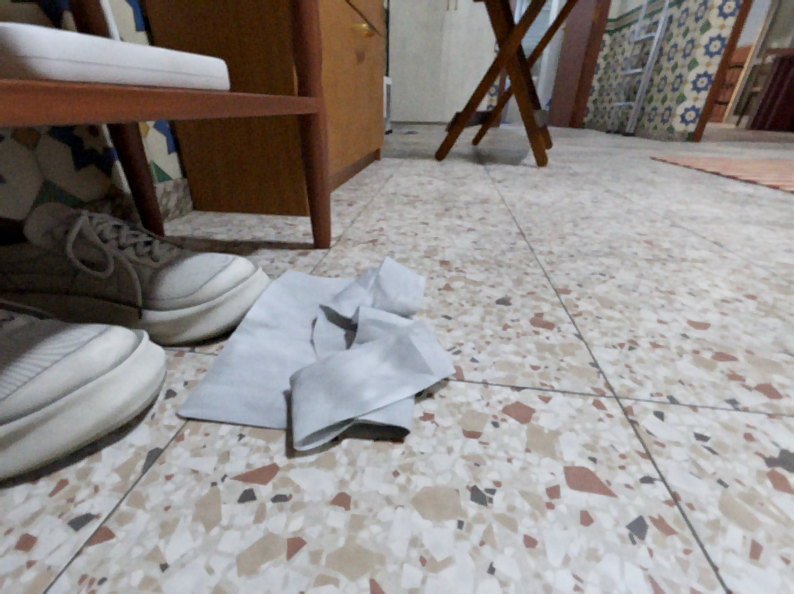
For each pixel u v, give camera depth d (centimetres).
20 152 46.2
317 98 47.9
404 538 19.5
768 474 23.2
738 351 35.0
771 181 112.9
